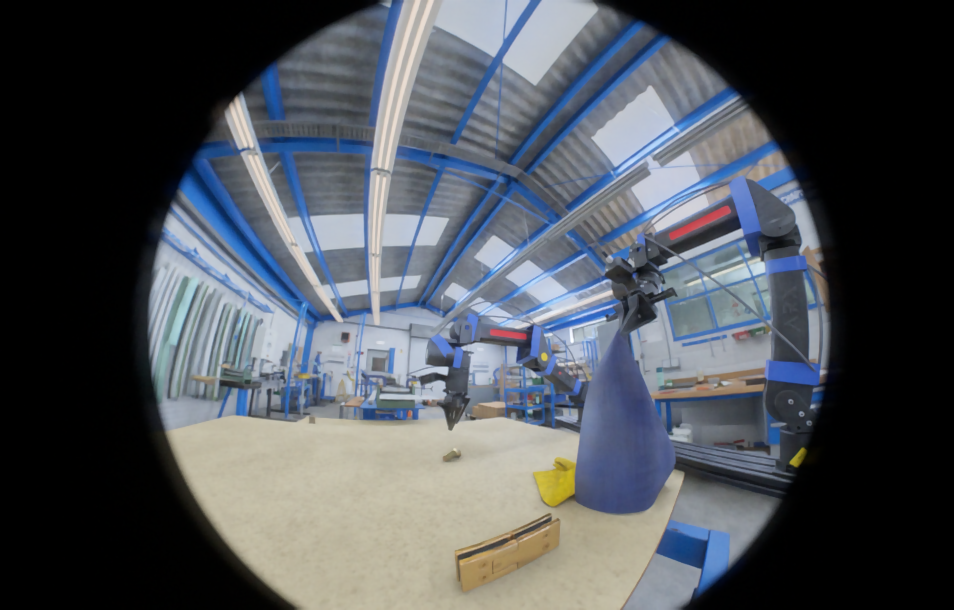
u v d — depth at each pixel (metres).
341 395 5.661
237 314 2.008
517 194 3.141
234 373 1.488
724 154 1.213
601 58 0.915
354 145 1.402
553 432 0.650
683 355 1.539
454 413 0.425
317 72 0.658
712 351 1.257
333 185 1.921
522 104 1.590
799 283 0.093
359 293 5.618
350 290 5.193
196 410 1.084
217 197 0.935
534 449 0.495
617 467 0.210
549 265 4.569
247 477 0.158
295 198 1.632
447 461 0.418
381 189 1.659
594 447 0.251
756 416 0.741
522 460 0.424
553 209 3.200
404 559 0.125
